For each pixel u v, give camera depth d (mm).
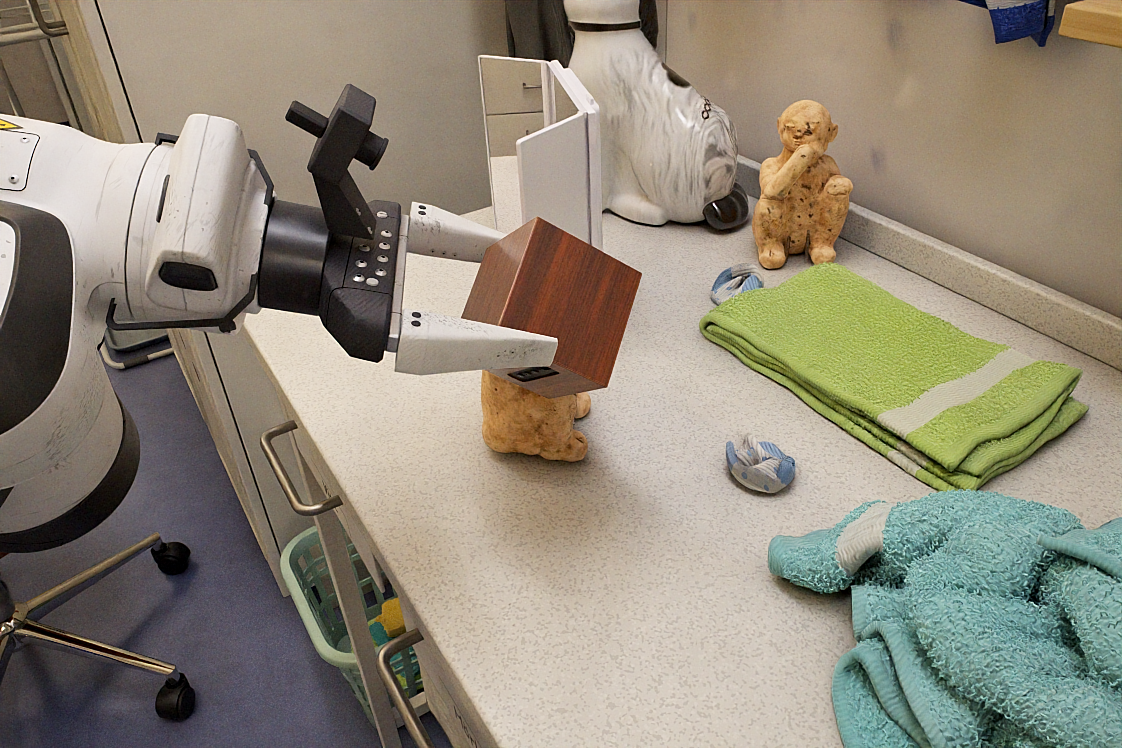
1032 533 409
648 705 433
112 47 1007
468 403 652
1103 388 628
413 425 633
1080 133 632
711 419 622
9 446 337
